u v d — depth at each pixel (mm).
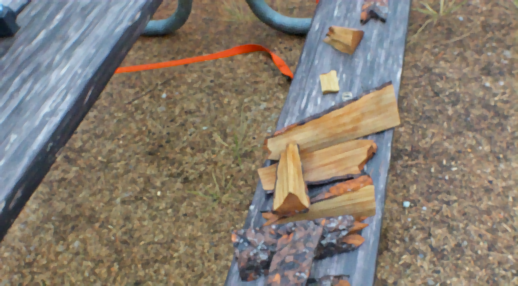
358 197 831
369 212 847
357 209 843
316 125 946
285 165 840
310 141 955
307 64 1156
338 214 847
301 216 846
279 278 726
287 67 1896
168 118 1829
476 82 1663
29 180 615
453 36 1839
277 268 744
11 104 699
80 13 836
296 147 888
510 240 1272
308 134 949
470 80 1674
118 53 768
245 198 1519
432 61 1770
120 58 774
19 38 818
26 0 914
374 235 830
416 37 1874
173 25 2126
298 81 1122
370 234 833
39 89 711
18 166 610
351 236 815
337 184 913
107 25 794
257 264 802
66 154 1797
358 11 1257
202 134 1740
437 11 1956
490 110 1571
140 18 818
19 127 661
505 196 1359
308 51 1187
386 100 953
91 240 1519
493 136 1500
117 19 801
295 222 802
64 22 826
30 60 767
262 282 810
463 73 1702
